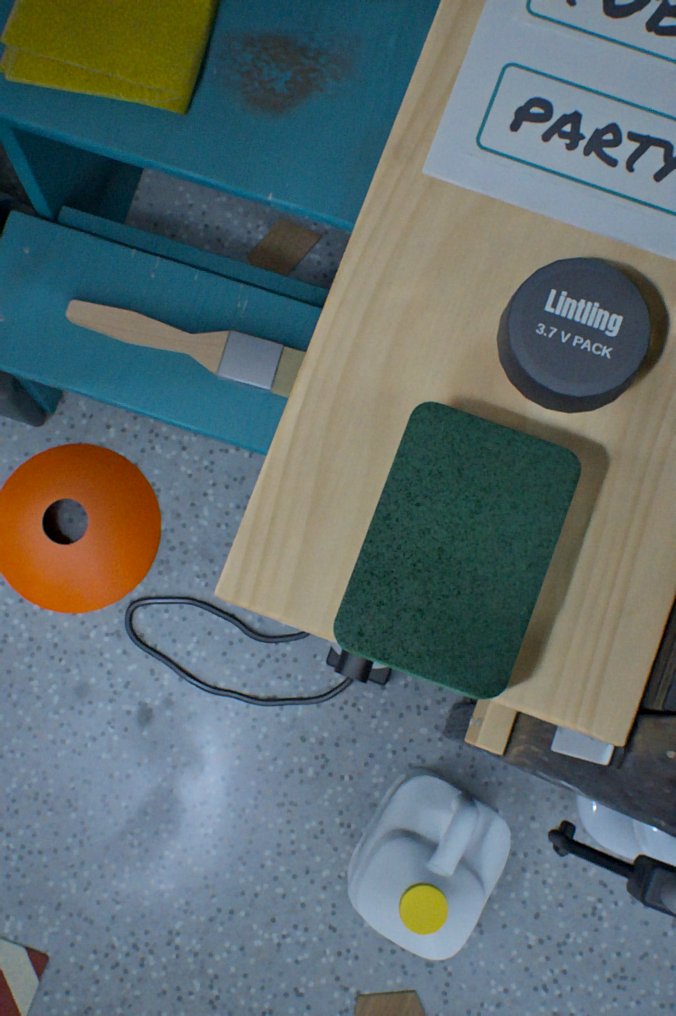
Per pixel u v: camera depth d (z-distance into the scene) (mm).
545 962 1364
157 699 1408
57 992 1365
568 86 516
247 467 1444
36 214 1259
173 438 1450
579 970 1363
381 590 460
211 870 1381
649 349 504
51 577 1400
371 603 459
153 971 1367
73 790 1395
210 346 1203
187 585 1426
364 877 1175
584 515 495
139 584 1426
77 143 1023
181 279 1228
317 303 1243
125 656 1415
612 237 509
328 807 1390
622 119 514
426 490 465
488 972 1363
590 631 488
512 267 509
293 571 493
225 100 1020
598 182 510
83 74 1006
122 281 1228
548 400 491
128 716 1406
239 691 1408
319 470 499
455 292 508
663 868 633
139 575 1421
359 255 511
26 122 1019
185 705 1407
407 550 462
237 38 1027
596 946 1366
